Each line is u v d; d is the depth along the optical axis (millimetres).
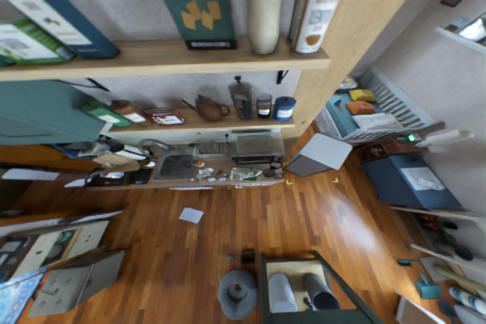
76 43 266
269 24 238
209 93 555
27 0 205
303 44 262
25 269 948
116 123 545
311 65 293
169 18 311
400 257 1351
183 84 503
